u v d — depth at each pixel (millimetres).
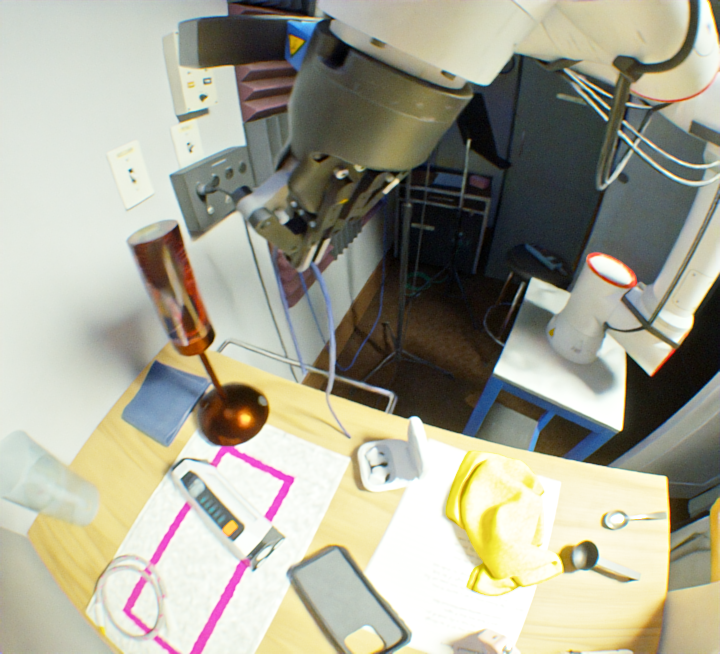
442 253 2030
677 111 219
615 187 1380
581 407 515
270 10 450
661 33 51
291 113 113
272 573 288
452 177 1927
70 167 287
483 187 1762
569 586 250
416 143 113
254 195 133
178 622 219
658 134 1034
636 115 1039
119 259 432
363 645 227
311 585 278
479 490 344
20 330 271
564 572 265
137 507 329
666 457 715
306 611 257
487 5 54
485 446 414
